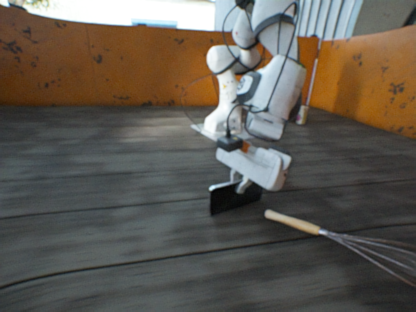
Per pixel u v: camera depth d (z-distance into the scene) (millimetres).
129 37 1528
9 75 1481
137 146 958
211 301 362
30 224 507
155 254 443
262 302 363
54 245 455
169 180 705
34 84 1521
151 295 367
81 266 412
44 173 719
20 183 660
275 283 395
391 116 1298
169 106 1741
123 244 464
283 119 497
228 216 555
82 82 1574
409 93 1213
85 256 433
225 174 755
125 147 942
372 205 623
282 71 482
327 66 1757
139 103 1708
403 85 1238
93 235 483
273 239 492
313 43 1809
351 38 1532
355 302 371
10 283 389
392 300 383
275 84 458
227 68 1023
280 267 426
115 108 1596
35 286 379
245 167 532
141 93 1683
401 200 652
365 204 626
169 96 1733
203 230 508
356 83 1510
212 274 407
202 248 461
